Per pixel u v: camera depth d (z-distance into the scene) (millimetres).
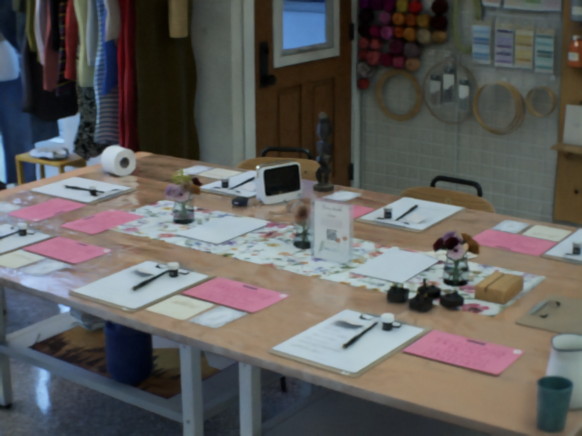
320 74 5774
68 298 2745
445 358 2348
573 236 3200
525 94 5494
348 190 3772
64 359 3564
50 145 6101
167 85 5046
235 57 5147
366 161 6221
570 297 2697
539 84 5429
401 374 2278
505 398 2148
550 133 5437
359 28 5929
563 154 5164
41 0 5109
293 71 5564
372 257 3046
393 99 6006
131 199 3685
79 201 3655
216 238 3216
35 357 3581
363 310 2649
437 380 2243
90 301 2724
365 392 2214
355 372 2280
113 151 3993
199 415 3164
